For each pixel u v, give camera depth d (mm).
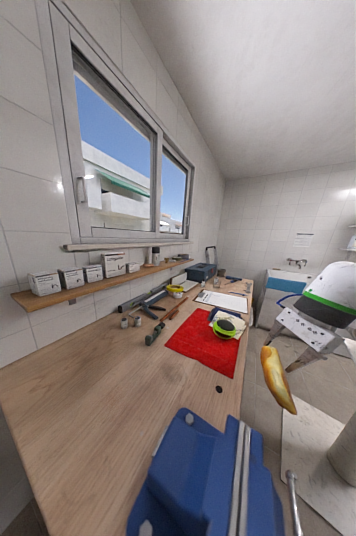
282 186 1691
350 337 1239
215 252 2125
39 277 363
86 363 420
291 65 652
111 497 208
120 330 571
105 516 194
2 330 386
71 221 477
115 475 227
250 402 903
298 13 502
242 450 206
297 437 743
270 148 1244
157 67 640
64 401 323
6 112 321
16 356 423
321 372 1132
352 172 1401
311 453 689
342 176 1439
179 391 354
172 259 1033
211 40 580
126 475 227
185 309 758
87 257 544
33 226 397
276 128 1020
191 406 324
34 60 340
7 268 371
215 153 1349
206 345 507
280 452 694
